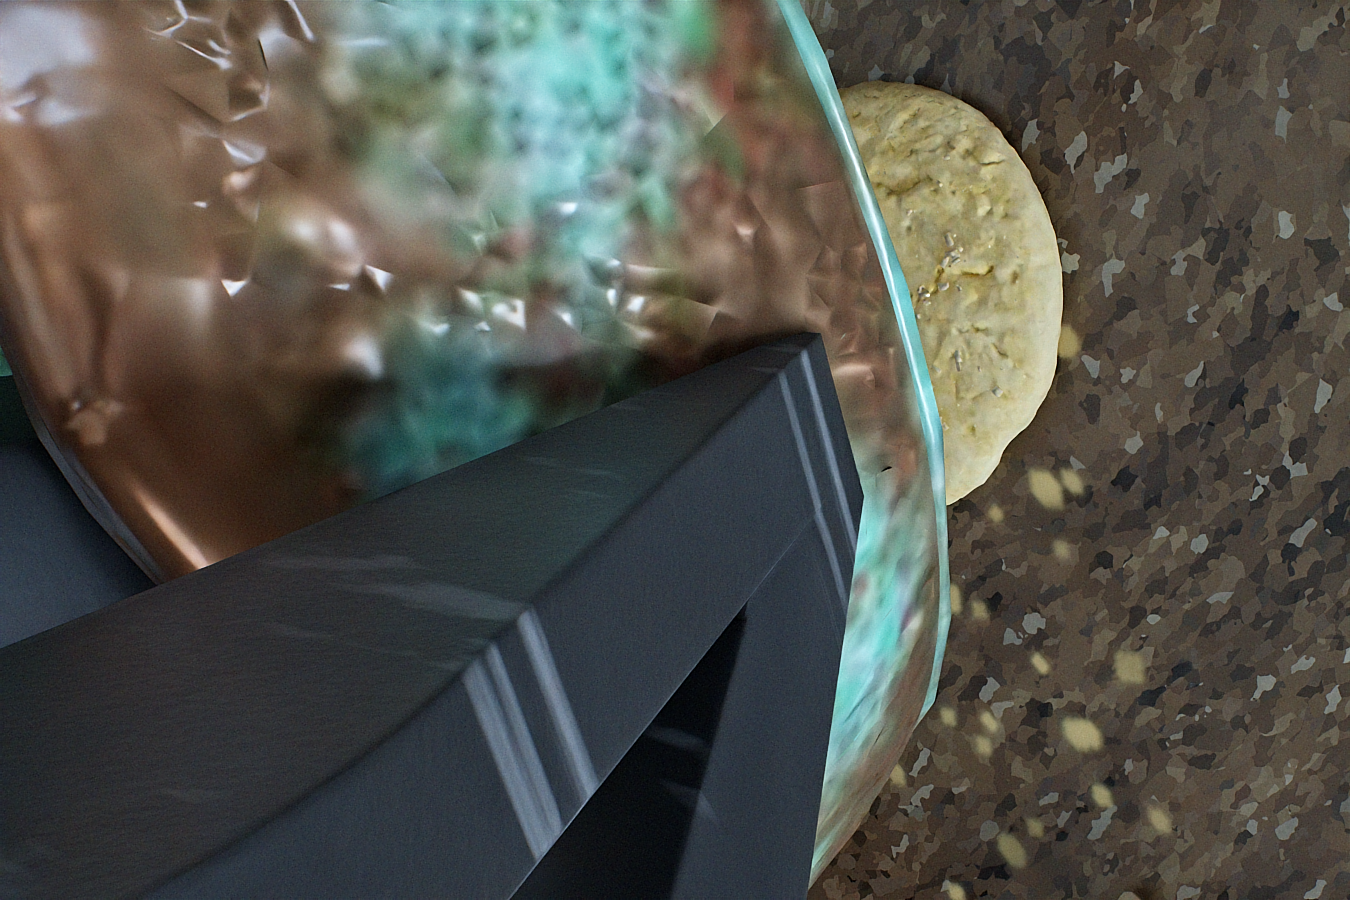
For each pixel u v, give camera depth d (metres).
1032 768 0.410
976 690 0.414
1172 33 0.376
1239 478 0.381
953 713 0.418
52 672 0.077
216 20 0.101
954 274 0.393
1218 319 0.379
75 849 0.063
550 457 0.101
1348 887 0.380
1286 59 0.366
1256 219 0.373
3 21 0.097
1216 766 0.390
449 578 0.085
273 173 0.102
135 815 0.065
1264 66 0.369
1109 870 0.404
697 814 0.103
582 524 0.091
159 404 0.100
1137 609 0.394
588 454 0.101
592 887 0.101
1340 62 0.362
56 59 0.098
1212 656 0.388
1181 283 0.382
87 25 0.099
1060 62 0.388
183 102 0.100
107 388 0.098
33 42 0.097
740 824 0.105
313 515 0.105
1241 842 0.390
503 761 0.078
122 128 0.099
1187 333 0.382
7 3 0.097
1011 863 0.415
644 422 0.106
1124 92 0.382
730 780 0.105
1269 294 0.373
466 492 0.096
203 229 0.101
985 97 0.397
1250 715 0.386
